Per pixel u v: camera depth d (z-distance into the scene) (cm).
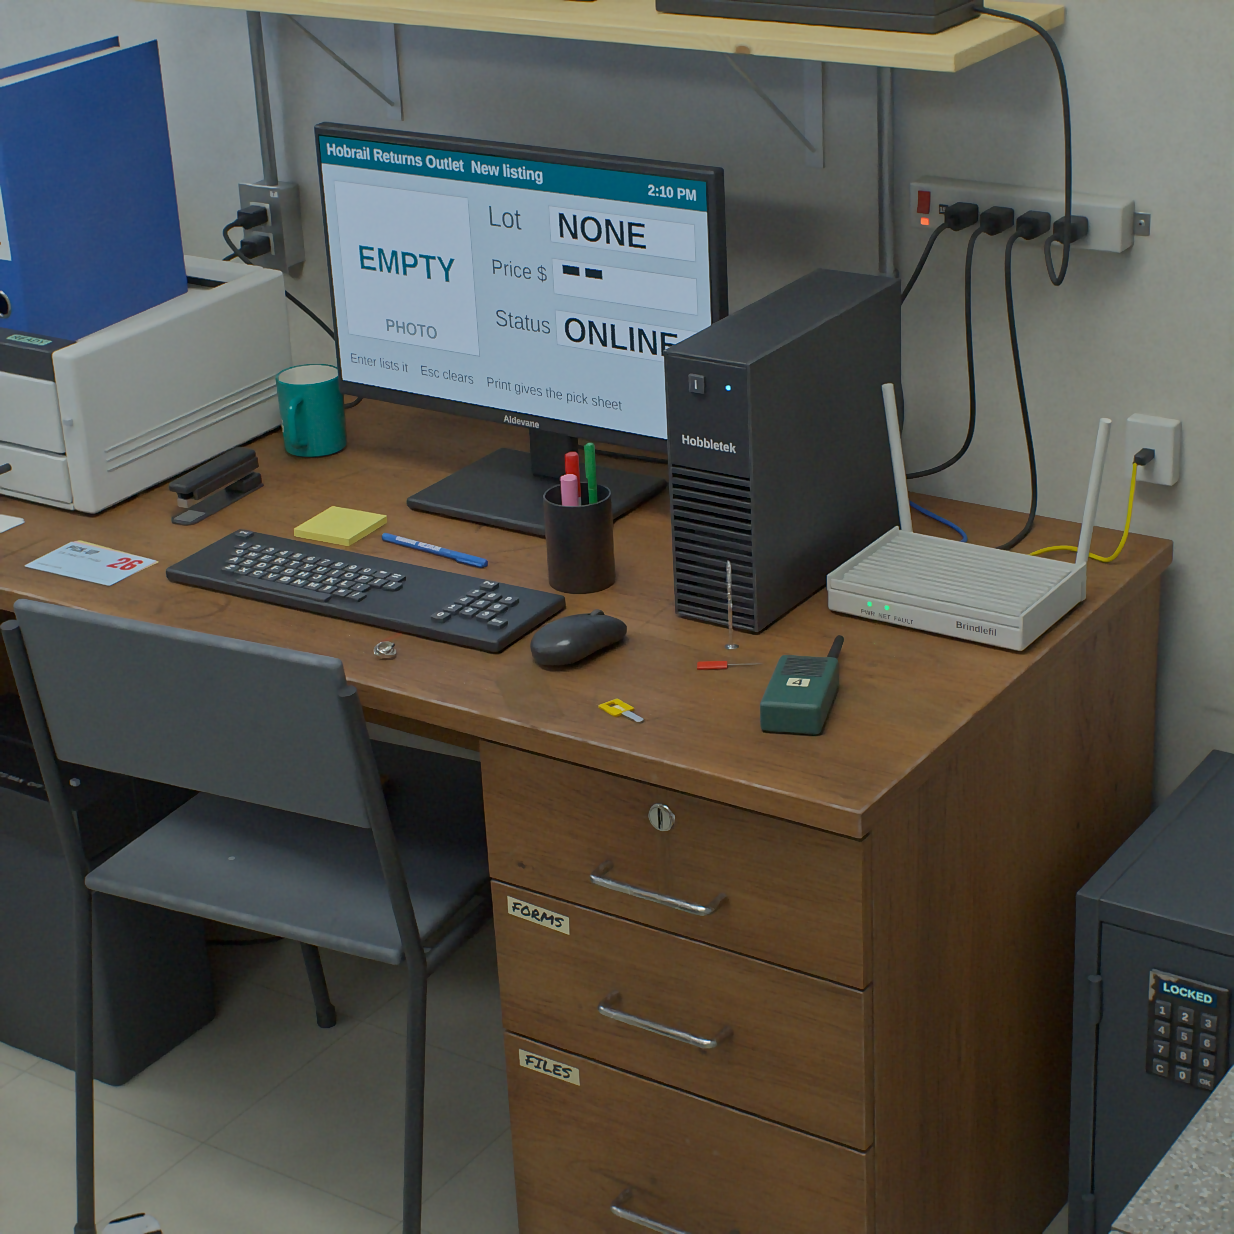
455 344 293.4
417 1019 264.9
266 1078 323.4
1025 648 254.9
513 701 249.6
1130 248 270.8
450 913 271.6
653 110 298.2
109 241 310.0
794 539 263.2
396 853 256.2
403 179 288.8
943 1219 262.5
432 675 255.9
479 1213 296.1
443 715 250.6
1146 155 265.9
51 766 273.9
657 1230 258.4
